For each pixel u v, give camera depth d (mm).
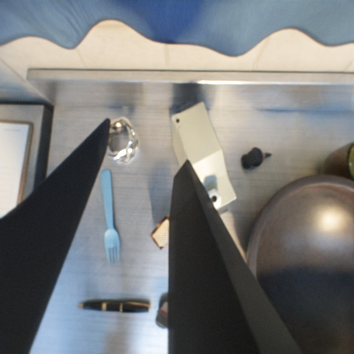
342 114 447
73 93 428
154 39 181
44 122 488
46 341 410
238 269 58
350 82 362
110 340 406
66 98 447
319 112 450
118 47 341
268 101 423
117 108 472
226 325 52
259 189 433
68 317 415
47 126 499
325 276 389
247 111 457
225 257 58
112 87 402
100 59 369
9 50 358
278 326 52
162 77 380
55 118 476
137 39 324
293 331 354
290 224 396
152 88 399
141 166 451
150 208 438
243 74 373
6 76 427
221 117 458
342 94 389
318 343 347
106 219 427
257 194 432
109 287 419
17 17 170
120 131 460
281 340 50
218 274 57
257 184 434
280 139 445
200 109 334
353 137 439
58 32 168
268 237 384
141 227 433
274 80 369
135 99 438
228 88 388
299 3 152
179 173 85
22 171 458
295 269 398
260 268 372
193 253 67
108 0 165
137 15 164
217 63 365
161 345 400
